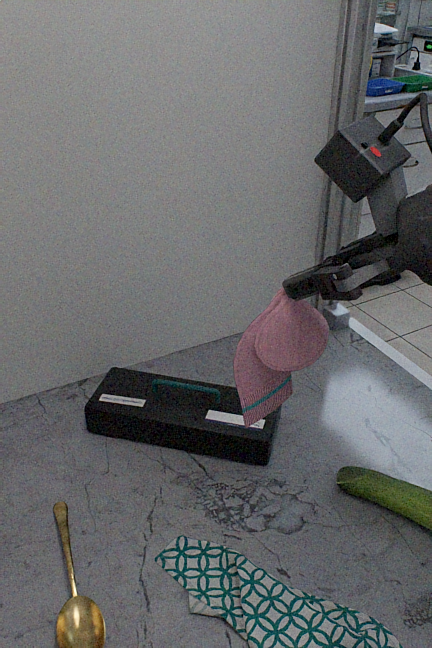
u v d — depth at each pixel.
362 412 0.983
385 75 2.847
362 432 0.943
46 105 0.807
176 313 1.080
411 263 0.443
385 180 0.452
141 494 0.839
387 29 2.699
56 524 0.796
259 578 0.709
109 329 1.029
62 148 0.844
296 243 1.132
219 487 0.849
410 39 4.369
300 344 0.567
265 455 0.866
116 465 0.884
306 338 0.565
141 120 0.878
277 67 0.938
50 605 0.700
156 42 0.834
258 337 0.571
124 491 0.843
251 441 0.858
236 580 0.722
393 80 2.585
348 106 0.987
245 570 0.713
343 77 0.985
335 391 1.028
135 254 0.982
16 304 0.926
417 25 4.423
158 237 0.986
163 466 0.883
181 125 0.910
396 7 4.283
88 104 0.832
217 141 0.952
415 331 2.663
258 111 0.960
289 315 0.555
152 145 0.904
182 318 1.091
